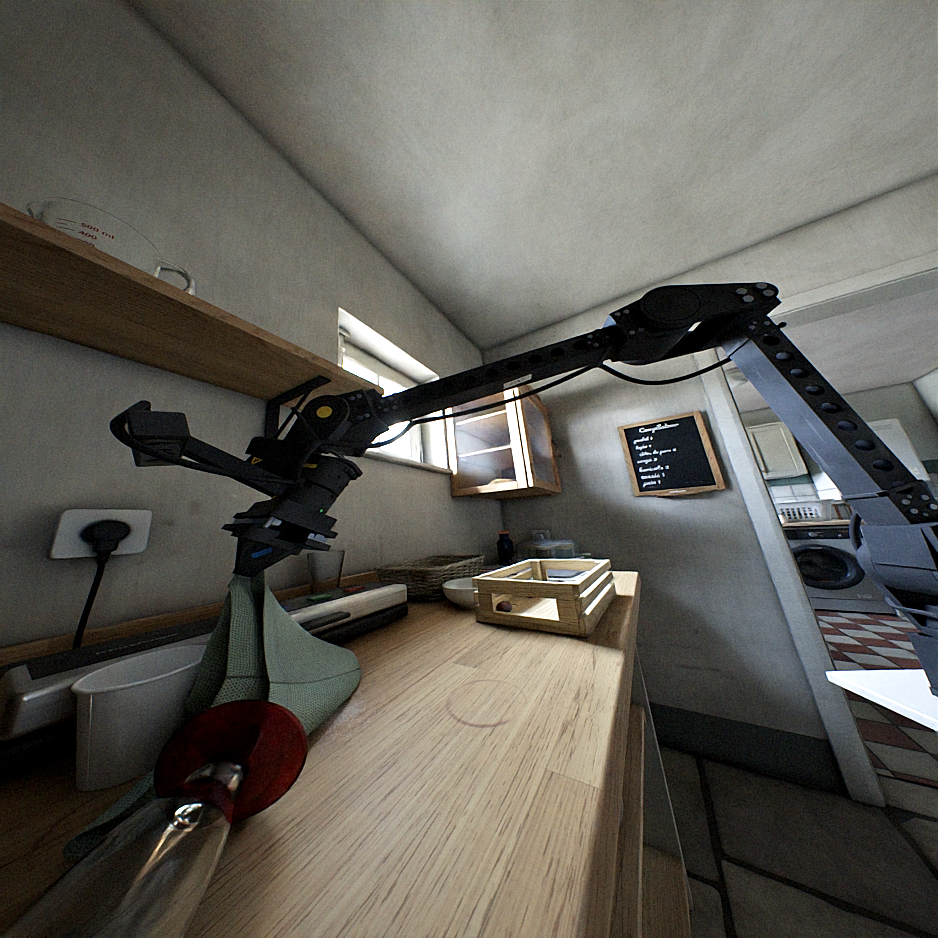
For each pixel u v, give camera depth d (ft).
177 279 1.802
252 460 1.092
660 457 3.996
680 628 3.596
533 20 2.065
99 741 0.609
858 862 2.239
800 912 1.981
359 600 1.405
